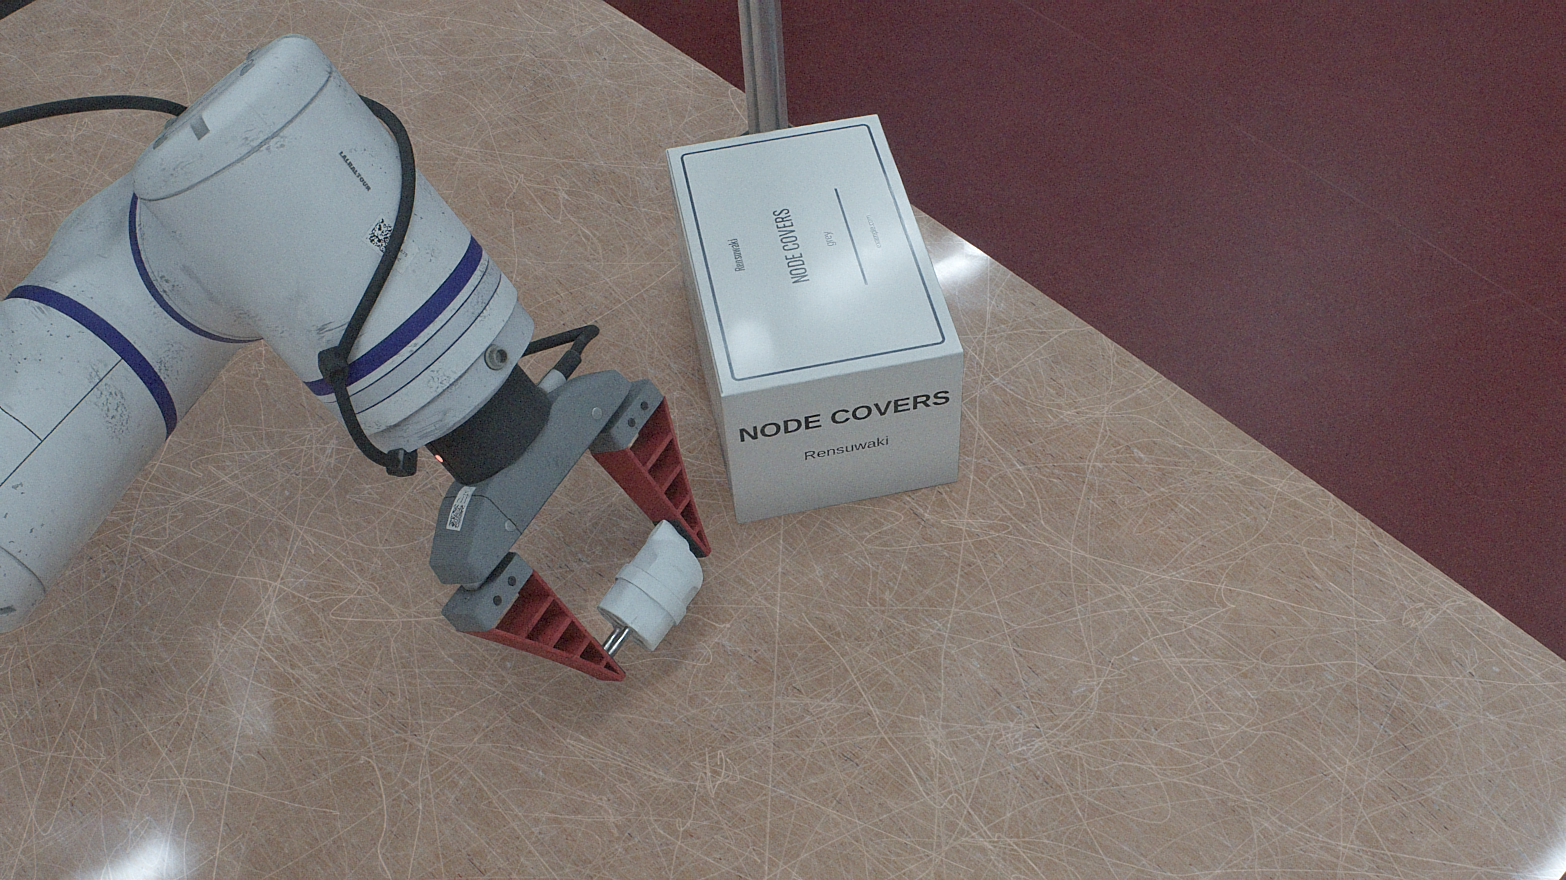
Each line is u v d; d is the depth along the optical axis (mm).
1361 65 2516
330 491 937
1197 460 941
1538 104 2460
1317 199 2323
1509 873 779
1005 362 989
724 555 905
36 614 887
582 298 1028
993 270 1037
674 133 1124
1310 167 2366
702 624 878
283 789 819
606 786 819
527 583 753
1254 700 843
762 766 825
